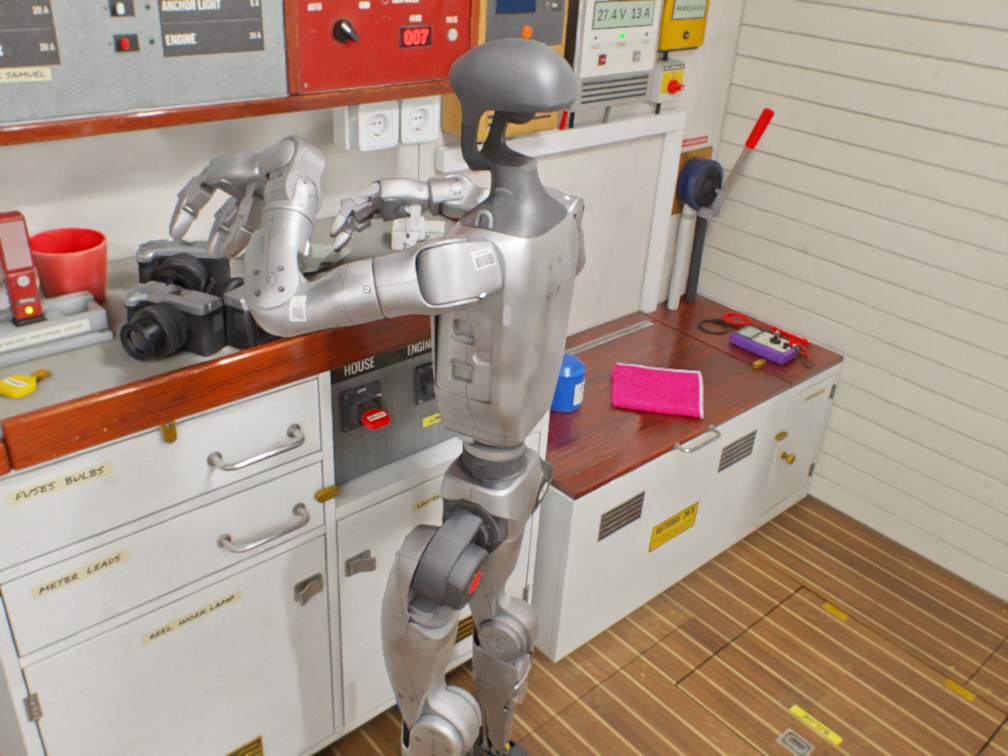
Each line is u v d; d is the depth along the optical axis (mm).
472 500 1197
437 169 1807
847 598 2168
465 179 1346
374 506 1455
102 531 1136
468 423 1137
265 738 1503
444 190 1328
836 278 2286
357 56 1400
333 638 1517
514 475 1211
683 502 2036
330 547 1424
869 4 2035
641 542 1977
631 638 2010
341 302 947
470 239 1000
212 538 1258
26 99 1116
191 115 1255
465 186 1337
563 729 1782
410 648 1237
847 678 1944
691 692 1885
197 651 1324
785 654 1996
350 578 1486
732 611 2106
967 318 2065
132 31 1167
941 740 1813
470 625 1774
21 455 1007
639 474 1852
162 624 1260
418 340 1347
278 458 1280
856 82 2107
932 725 1846
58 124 1145
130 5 1152
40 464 1045
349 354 1268
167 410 1108
